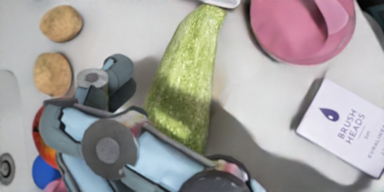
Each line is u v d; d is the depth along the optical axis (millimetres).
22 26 395
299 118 245
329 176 225
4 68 391
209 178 77
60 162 107
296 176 234
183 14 307
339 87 220
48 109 88
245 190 76
